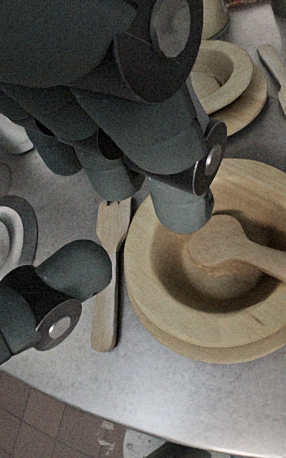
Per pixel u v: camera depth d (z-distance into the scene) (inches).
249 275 5.96
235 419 4.69
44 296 2.37
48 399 38.94
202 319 5.11
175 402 5.44
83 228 9.57
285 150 7.93
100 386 6.32
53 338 2.44
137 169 1.99
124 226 8.54
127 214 8.75
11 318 2.06
